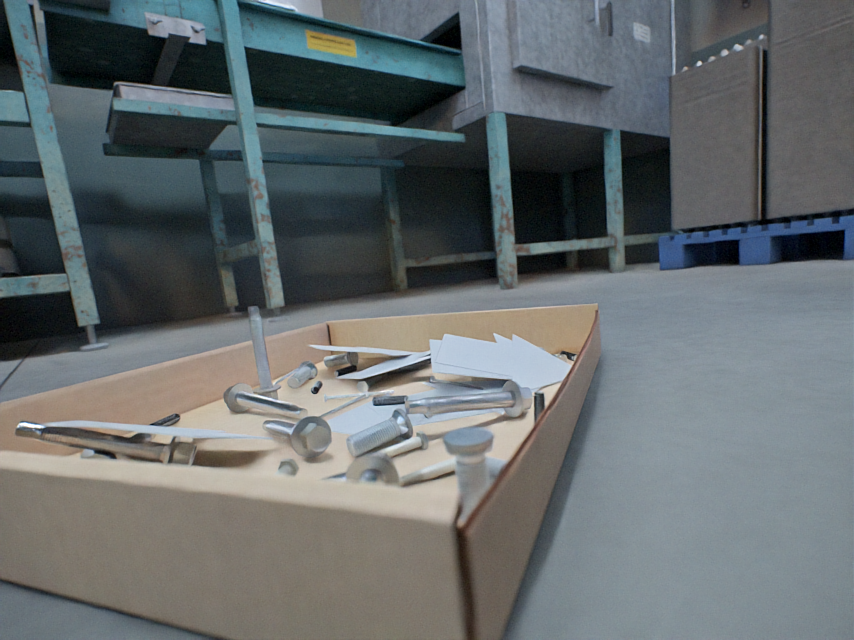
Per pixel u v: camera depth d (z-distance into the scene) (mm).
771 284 1070
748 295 921
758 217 1788
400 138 1657
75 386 370
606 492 235
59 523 185
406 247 2544
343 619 140
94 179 1725
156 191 1843
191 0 1230
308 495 138
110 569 179
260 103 1780
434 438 322
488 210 2875
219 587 158
